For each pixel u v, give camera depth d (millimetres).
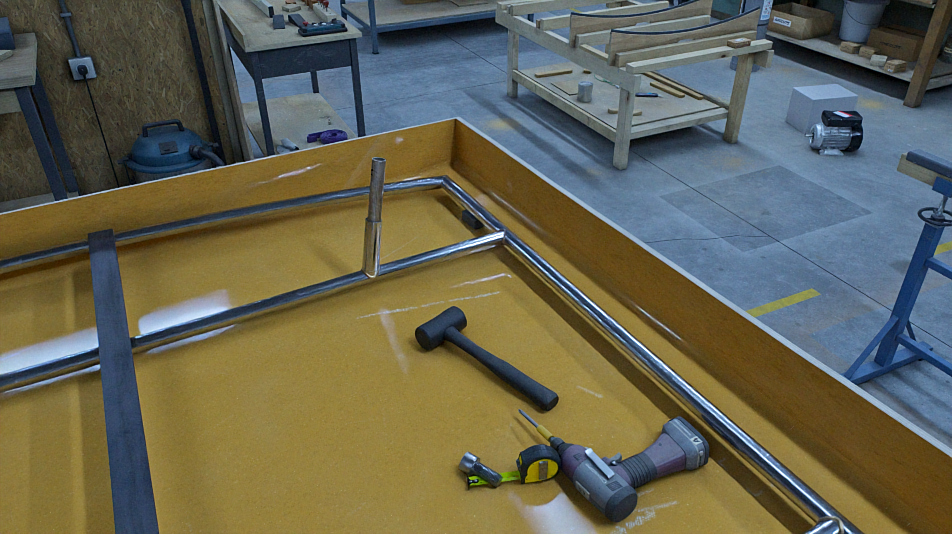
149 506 989
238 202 1753
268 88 5084
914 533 1012
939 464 967
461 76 5271
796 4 5659
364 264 1512
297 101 4022
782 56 5585
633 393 1260
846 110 4309
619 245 1453
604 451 1159
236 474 1146
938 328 2786
